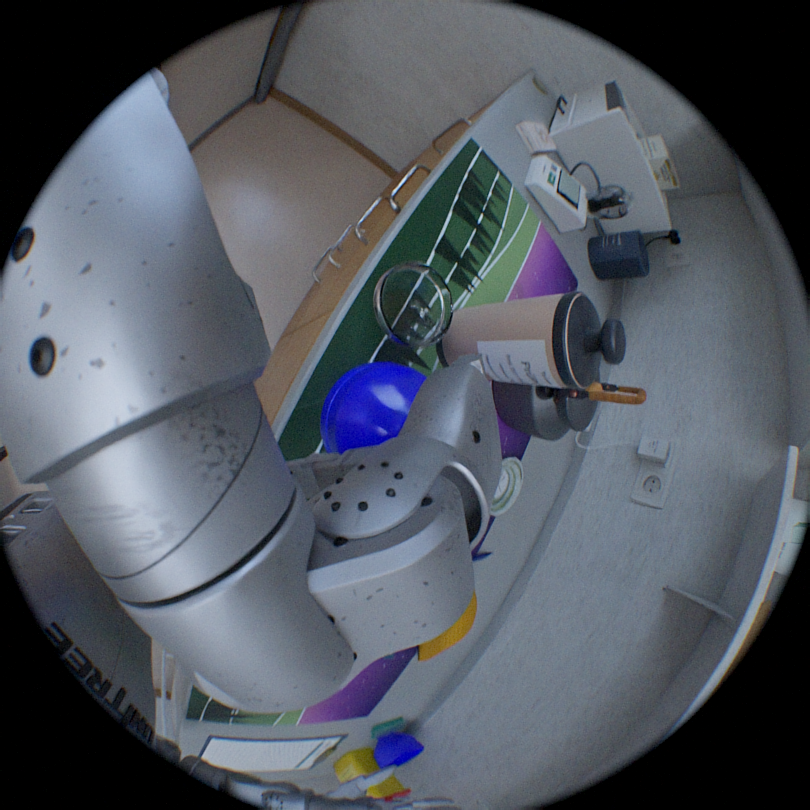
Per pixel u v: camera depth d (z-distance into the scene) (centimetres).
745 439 30.7
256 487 5.0
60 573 7.8
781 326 25.6
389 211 56.8
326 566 6.3
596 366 24.3
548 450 53.3
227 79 47.0
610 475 53.5
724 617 17.0
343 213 110.5
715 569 27.0
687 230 51.0
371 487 8.3
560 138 41.8
